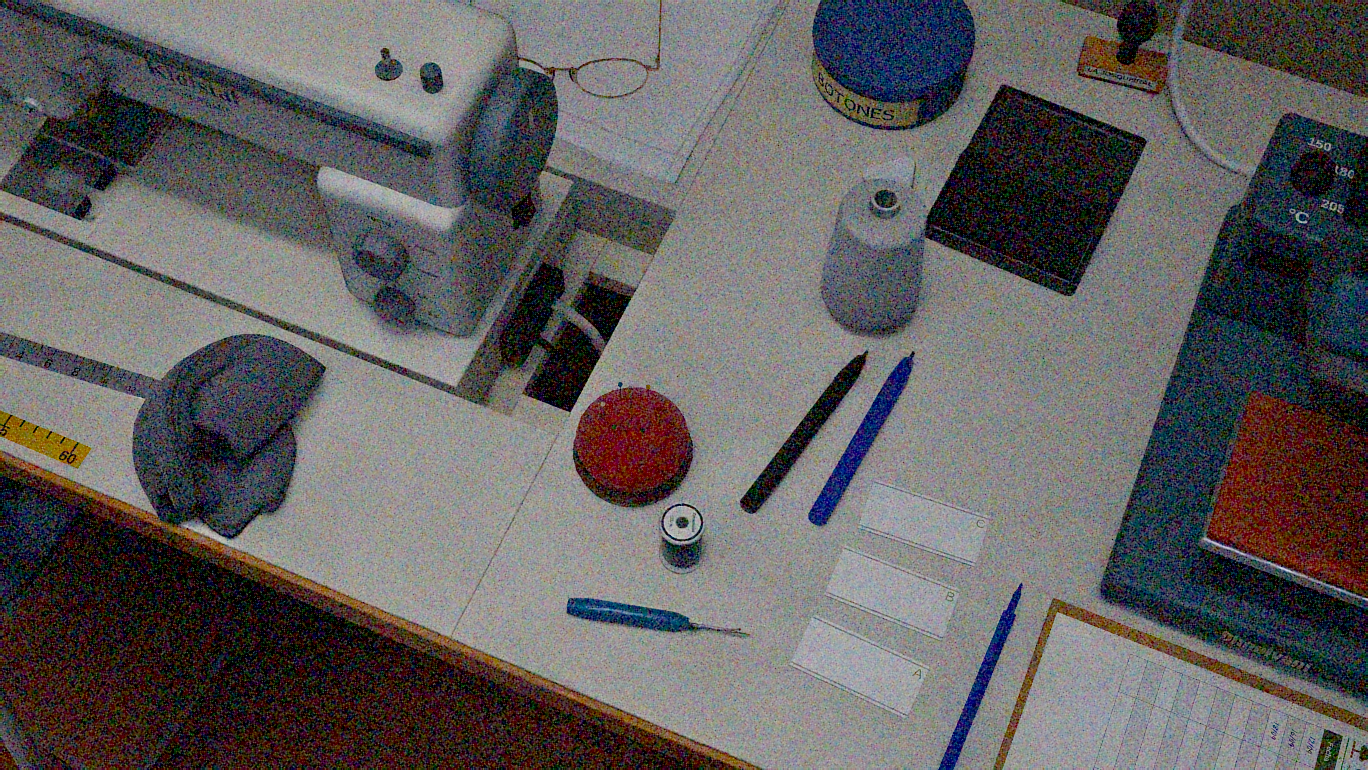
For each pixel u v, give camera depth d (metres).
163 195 1.206
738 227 1.197
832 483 1.085
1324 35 1.261
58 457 1.103
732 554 1.073
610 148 1.227
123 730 1.791
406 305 1.118
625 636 1.046
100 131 1.229
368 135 0.994
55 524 1.392
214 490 1.082
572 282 1.251
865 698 1.026
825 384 1.135
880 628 1.050
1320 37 1.264
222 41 1.008
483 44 1.009
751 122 1.243
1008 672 1.036
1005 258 1.168
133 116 1.182
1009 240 1.176
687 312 1.162
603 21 1.287
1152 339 1.154
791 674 1.034
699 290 1.171
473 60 1.003
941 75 1.205
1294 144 1.066
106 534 1.901
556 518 1.085
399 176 1.028
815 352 1.147
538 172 1.059
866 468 1.104
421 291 1.109
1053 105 1.243
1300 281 1.063
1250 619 1.018
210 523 1.078
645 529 1.081
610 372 1.138
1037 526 1.084
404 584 1.062
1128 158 1.226
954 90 1.234
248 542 1.075
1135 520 1.049
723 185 1.215
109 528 1.905
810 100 1.253
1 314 1.157
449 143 0.991
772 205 1.206
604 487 1.080
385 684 1.818
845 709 1.024
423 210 1.038
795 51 1.276
